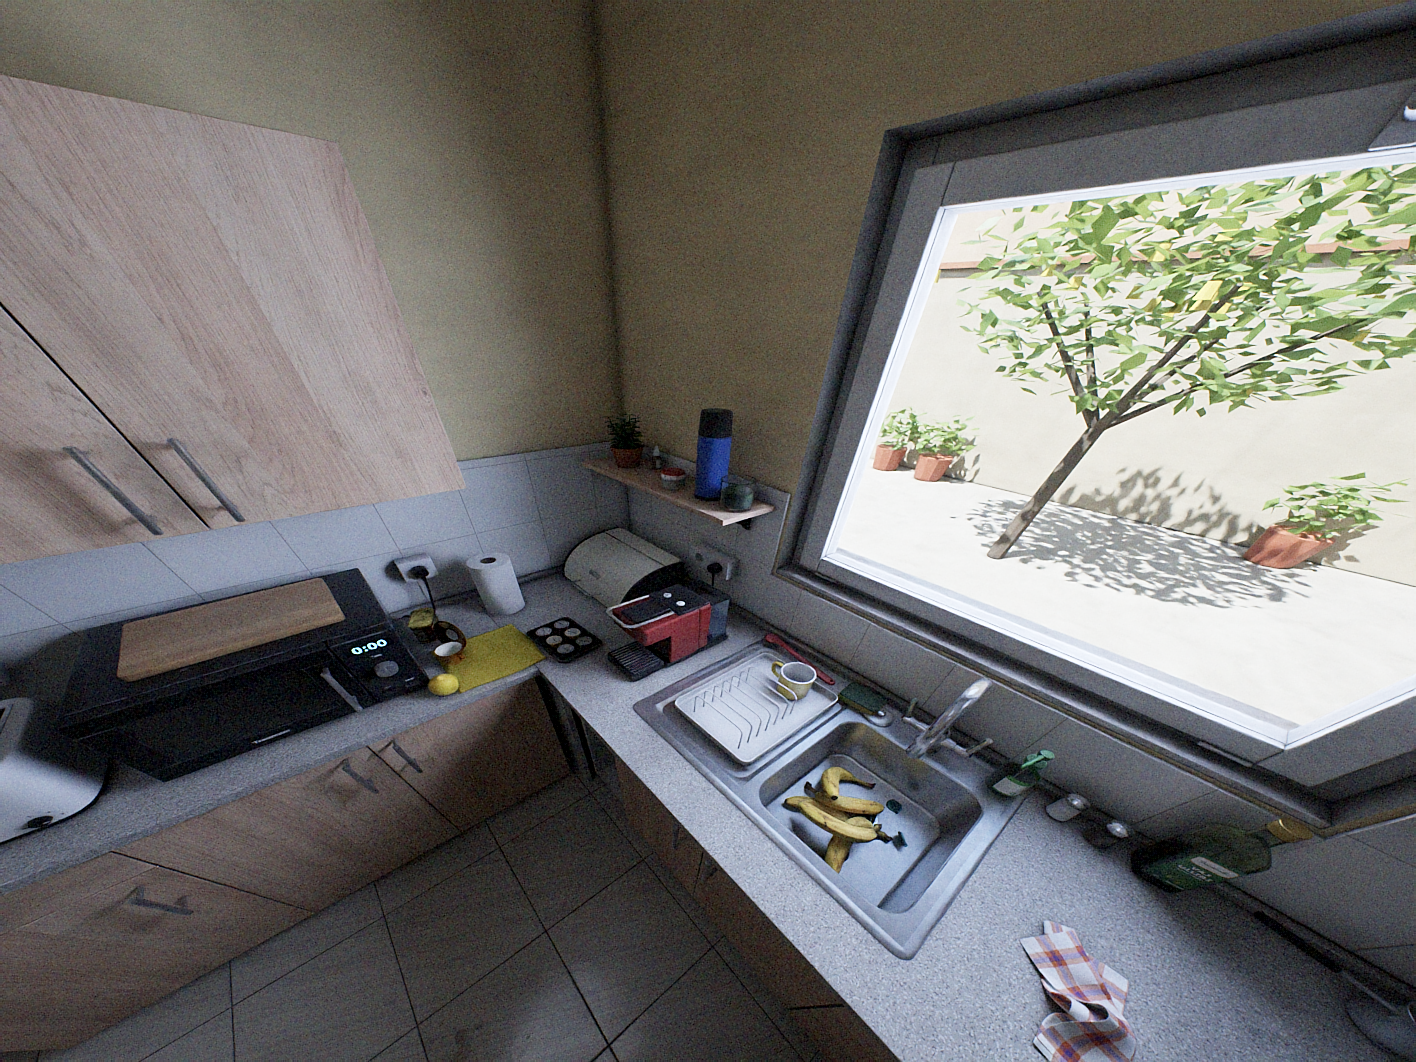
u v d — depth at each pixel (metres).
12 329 0.513
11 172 0.458
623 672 1.137
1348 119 0.401
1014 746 0.913
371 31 0.700
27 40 0.556
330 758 0.923
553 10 0.800
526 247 0.985
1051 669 0.831
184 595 0.989
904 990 0.618
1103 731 0.778
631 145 0.908
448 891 1.359
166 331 0.580
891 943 0.661
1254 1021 0.602
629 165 0.934
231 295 0.594
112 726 0.726
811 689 1.118
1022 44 0.489
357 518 1.105
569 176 0.956
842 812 0.959
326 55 0.689
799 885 0.729
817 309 0.791
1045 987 0.618
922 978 0.630
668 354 1.115
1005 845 0.797
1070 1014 0.577
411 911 1.311
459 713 1.104
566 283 1.075
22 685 0.917
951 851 0.793
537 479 1.336
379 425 0.782
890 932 0.675
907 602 0.994
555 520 1.466
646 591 1.346
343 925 1.276
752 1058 1.073
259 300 0.612
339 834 1.108
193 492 0.690
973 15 0.505
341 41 0.690
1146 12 0.427
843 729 1.049
